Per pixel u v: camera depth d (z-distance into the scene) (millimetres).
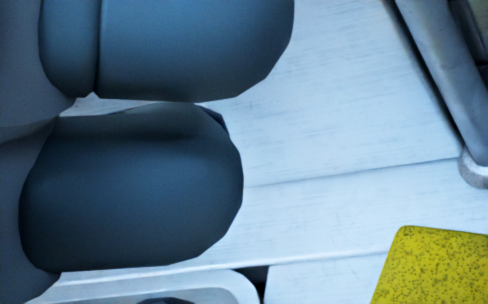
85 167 140
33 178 139
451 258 496
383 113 557
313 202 606
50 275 149
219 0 121
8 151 136
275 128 582
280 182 627
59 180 139
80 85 124
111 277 642
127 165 141
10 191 138
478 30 497
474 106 522
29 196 139
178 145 143
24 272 145
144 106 150
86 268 148
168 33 121
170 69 123
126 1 119
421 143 573
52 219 140
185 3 120
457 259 494
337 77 539
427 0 469
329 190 606
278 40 127
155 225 142
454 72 503
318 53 527
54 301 653
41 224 140
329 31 513
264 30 125
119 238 143
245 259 603
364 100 551
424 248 506
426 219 564
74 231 141
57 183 139
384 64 526
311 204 606
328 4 498
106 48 120
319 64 533
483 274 483
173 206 142
